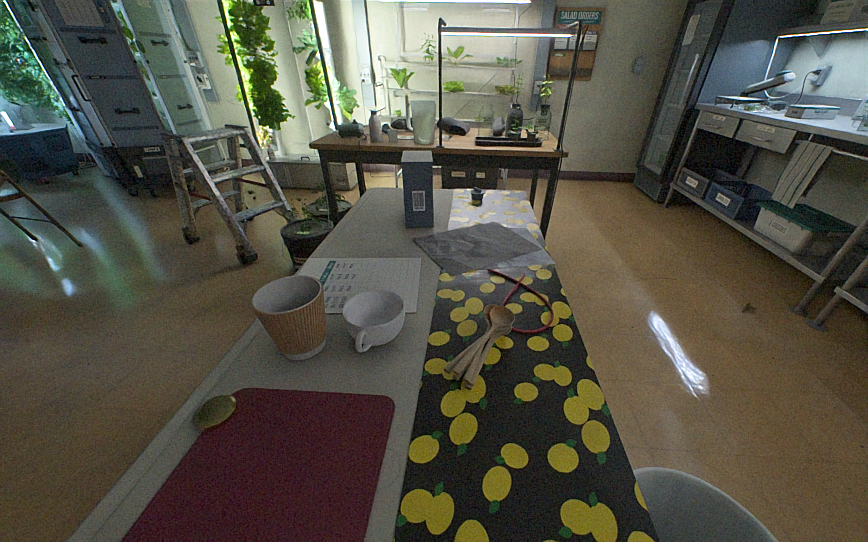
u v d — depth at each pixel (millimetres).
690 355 1570
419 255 833
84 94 2717
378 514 356
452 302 670
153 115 2884
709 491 682
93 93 2667
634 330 1711
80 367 1444
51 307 1782
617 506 365
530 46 3253
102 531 339
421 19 3192
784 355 1581
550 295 697
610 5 3041
